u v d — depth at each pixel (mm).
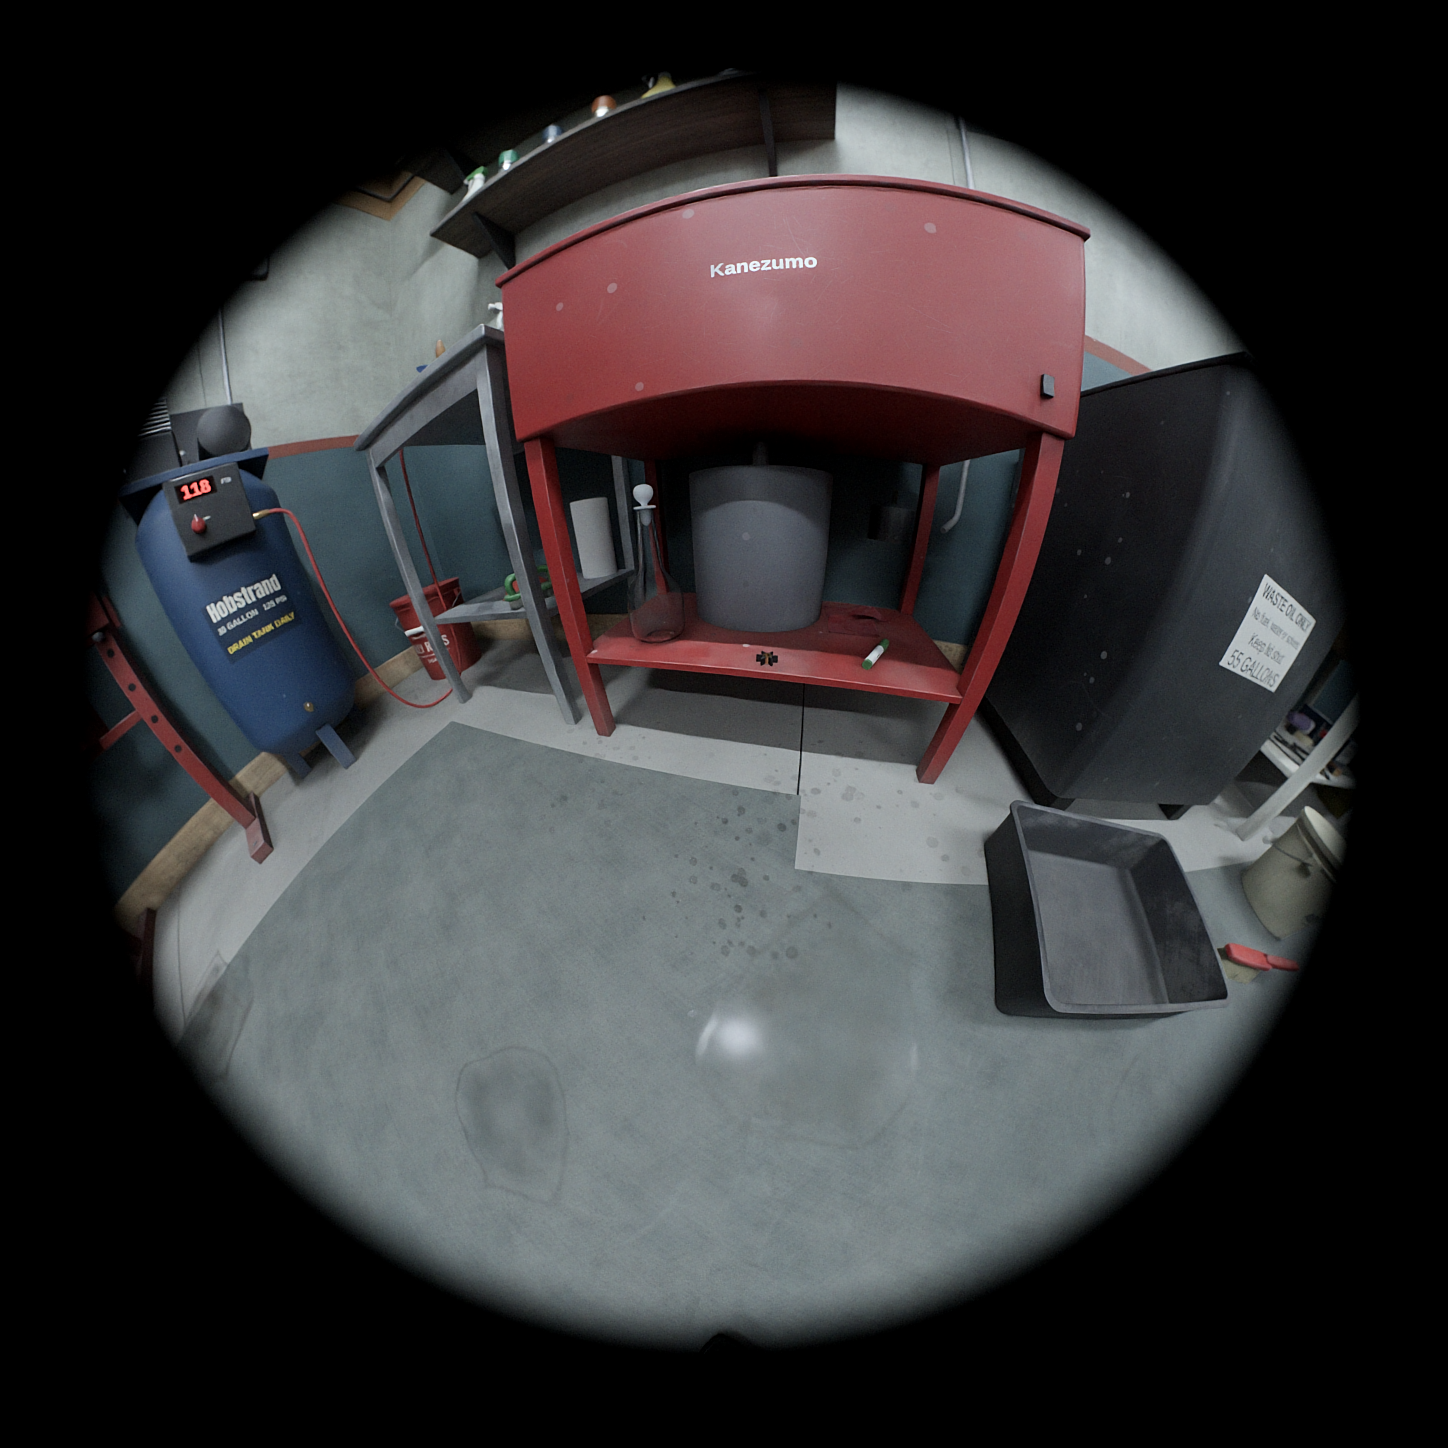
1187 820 297
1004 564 307
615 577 816
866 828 484
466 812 514
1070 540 336
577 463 775
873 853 444
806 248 126
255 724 330
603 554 799
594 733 717
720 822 513
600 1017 268
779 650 563
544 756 653
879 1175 105
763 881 424
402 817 485
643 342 228
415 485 872
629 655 568
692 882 426
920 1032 227
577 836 489
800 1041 245
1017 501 258
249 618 272
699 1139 160
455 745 685
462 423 491
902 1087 180
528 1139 134
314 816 439
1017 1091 129
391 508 481
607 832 497
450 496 904
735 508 496
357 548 723
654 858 459
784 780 584
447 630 949
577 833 494
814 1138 153
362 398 471
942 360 173
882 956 315
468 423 505
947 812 488
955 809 490
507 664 1075
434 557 1093
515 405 291
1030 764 500
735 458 697
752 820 514
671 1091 203
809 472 454
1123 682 254
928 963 294
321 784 529
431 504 937
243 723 306
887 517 516
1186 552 125
